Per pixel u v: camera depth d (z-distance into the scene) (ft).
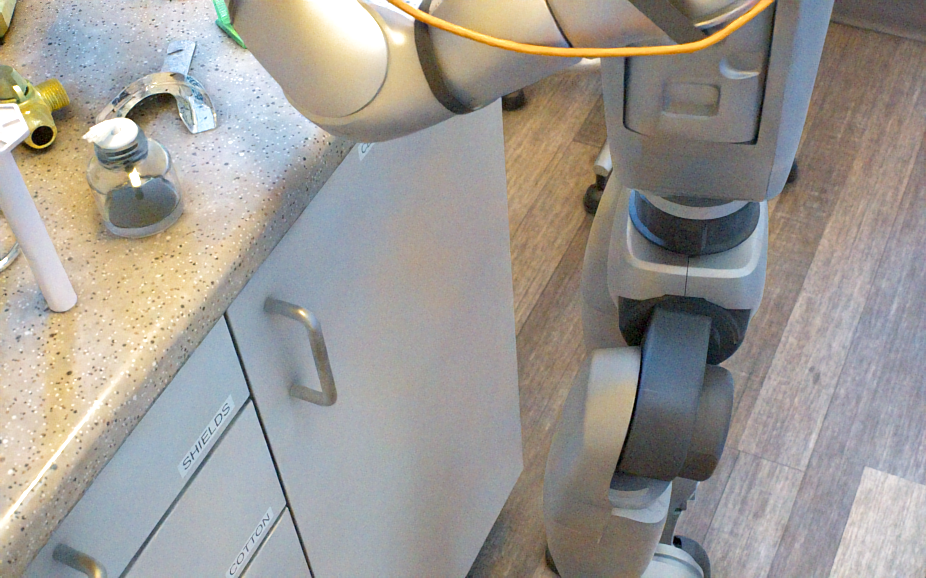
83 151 2.595
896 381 5.719
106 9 2.931
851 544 5.181
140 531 2.496
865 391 5.693
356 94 2.036
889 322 5.951
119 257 2.382
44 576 2.234
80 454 2.113
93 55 2.814
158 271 2.351
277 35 2.053
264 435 2.902
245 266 2.431
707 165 2.550
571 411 3.046
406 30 2.038
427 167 3.288
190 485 2.632
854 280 6.140
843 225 6.390
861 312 6.002
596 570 3.462
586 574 3.496
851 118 6.928
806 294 6.100
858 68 7.211
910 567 5.092
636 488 3.151
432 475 4.078
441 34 1.984
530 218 6.565
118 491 2.378
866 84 7.112
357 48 2.018
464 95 2.026
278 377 2.856
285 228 2.533
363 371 3.299
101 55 2.812
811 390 5.716
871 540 5.187
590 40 1.939
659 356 2.936
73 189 2.519
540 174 6.782
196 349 2.489
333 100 2.046
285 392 2.912
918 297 6.042
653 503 3.239
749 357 5.866
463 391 4.115
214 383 2.595
